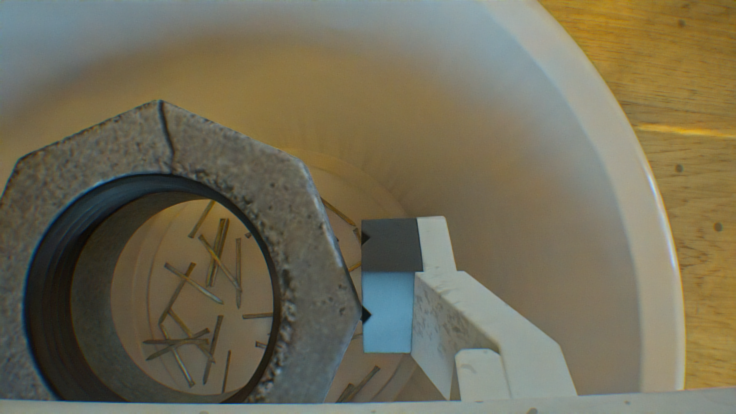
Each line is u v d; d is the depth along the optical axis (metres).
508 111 0.201
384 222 0.099
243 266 0.407
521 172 0.218
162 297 0.401
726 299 0.432
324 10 0.217
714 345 0.428
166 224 0.408
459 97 0.224
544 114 0.182
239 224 0.410
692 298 0.430
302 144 0.406
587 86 0.163
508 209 0.245
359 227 0.415
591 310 0.190
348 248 0.413
